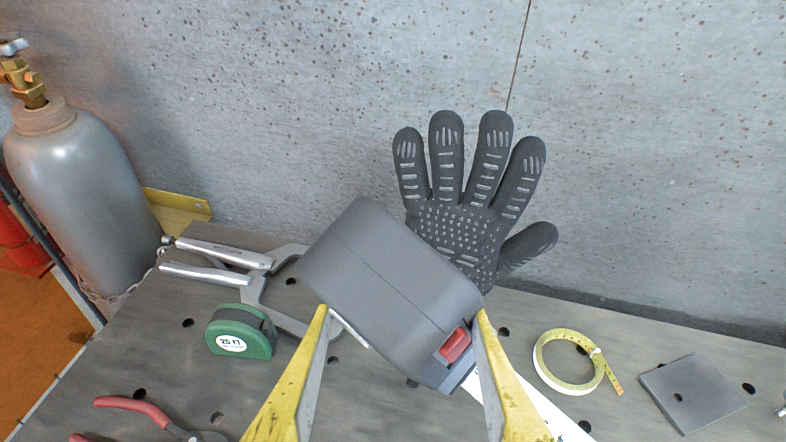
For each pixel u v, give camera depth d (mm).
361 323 171
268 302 624
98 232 821
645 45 565
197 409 516
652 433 512
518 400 139
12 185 1082
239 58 730
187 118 848
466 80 658
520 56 614
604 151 678
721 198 680
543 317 620
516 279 917
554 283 897
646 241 770
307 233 988
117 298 926
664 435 510
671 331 610
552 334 585
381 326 170
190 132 871
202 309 612
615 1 541
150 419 505
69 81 861
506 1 572
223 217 1026
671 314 873
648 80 592
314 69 709
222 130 846
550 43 593
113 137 806
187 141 890
